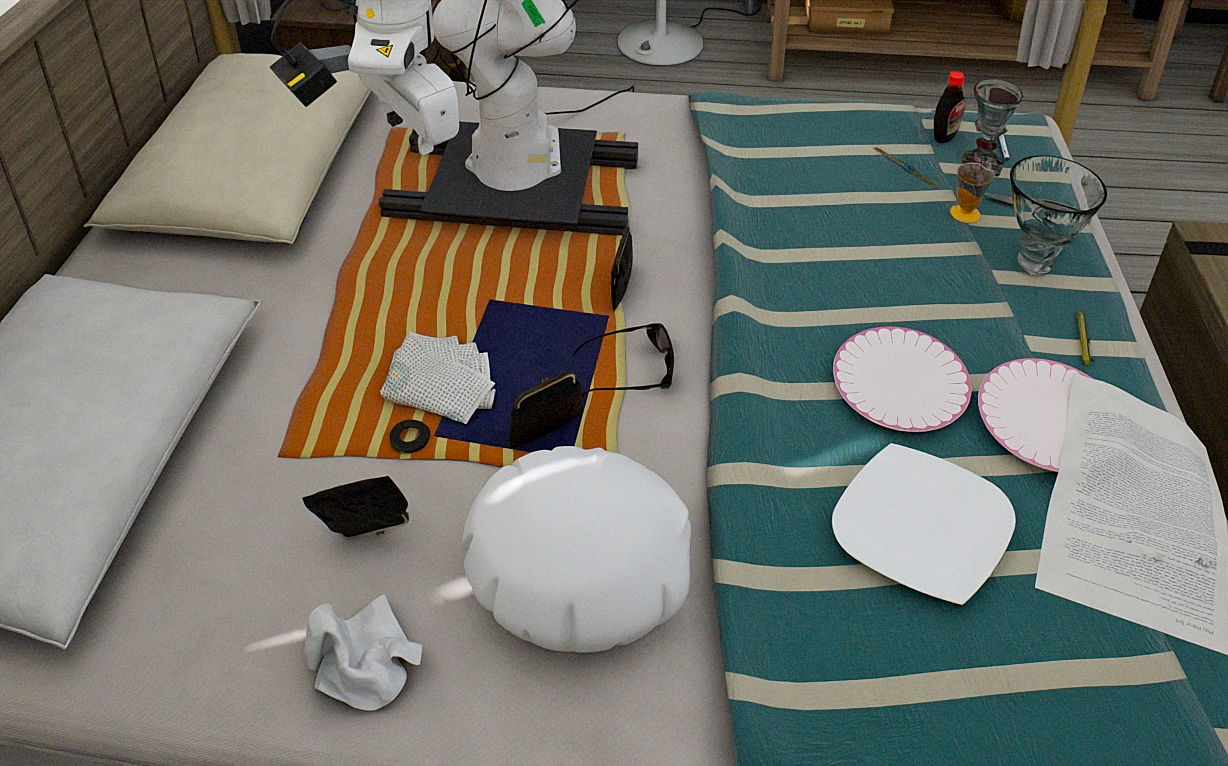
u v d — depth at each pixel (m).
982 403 1.548
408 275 1.828
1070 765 1.108
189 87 2.337
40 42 1.783
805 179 2.076
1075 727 1.147
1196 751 1.115
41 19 1.720
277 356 1.656
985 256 1.877
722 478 1.446
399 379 1.573
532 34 1.810
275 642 1.238
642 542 1.203
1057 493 1.420
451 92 1.207
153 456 1.390
